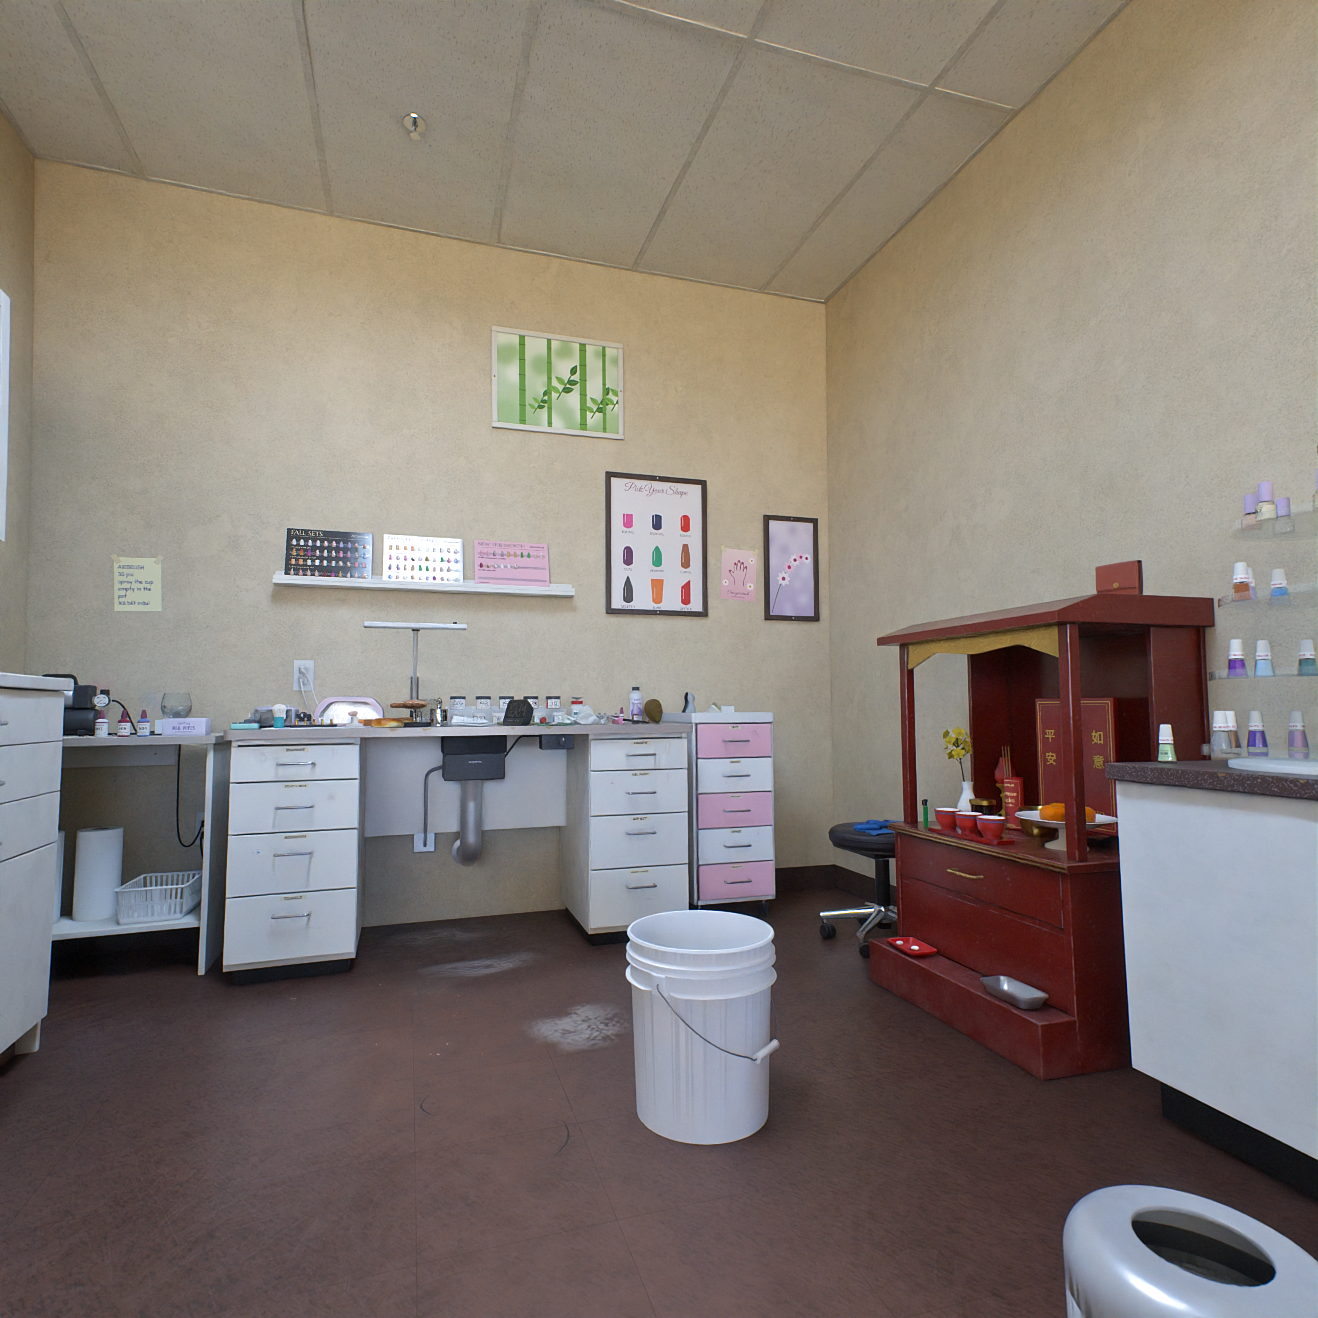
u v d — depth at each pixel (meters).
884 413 3.276
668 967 1.503
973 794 2.365
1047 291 2.465
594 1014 2.110
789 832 3.545
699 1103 1.489
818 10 2.225
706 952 1.489
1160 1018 1.533
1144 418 2.137
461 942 2.772
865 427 3.409
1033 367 2.510
